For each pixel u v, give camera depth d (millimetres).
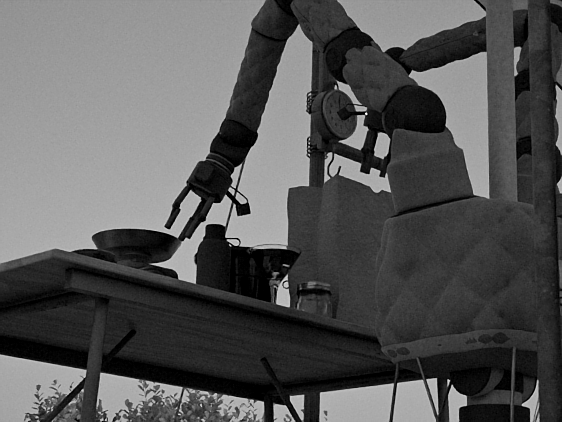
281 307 2602
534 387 2409
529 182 2565
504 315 2222
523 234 2259
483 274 2243
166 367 3206
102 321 2349
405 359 2366
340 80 2512
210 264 2801
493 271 2237
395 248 2382
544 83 1460
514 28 2869
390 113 2399
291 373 3242
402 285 2373
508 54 2534
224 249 2819
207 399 8954
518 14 2880
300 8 2540
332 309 2875
